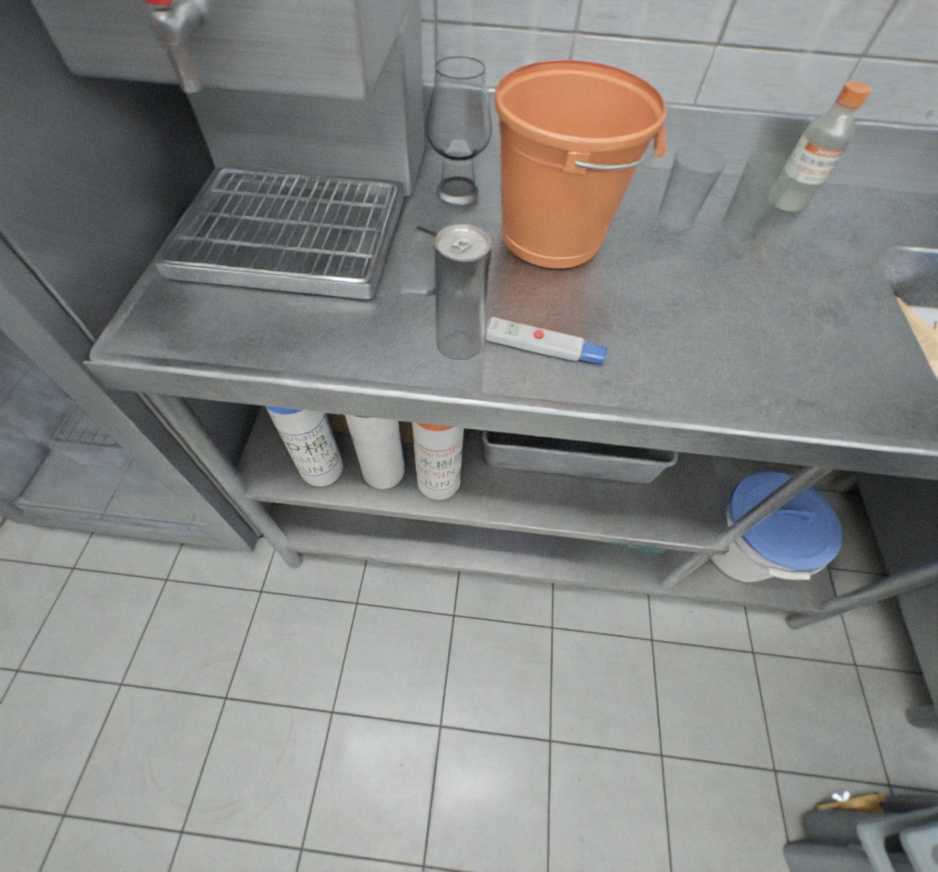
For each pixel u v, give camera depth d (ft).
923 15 2.191
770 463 4.488
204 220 2.289
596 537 3.079
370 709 3.790
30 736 3.632
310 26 1.487
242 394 2.014
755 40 2.329
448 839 3.390
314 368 1.964
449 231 1.683
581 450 3.371
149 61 1.615
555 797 3.533
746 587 3.878
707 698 3.900
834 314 2.218
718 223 2.552
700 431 1.877
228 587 4.250
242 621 4.101
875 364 2.065
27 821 3.374
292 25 1.489
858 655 4.104
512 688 3.896
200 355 1.982
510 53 2.480
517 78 2.065
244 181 2.587
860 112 2.523
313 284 2.122
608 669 3.990
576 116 2.232
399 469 3.058
